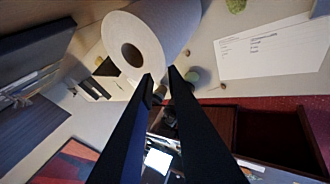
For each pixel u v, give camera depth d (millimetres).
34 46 153
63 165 1448
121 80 724
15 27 126
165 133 1787
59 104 1451
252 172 1178
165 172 1738
